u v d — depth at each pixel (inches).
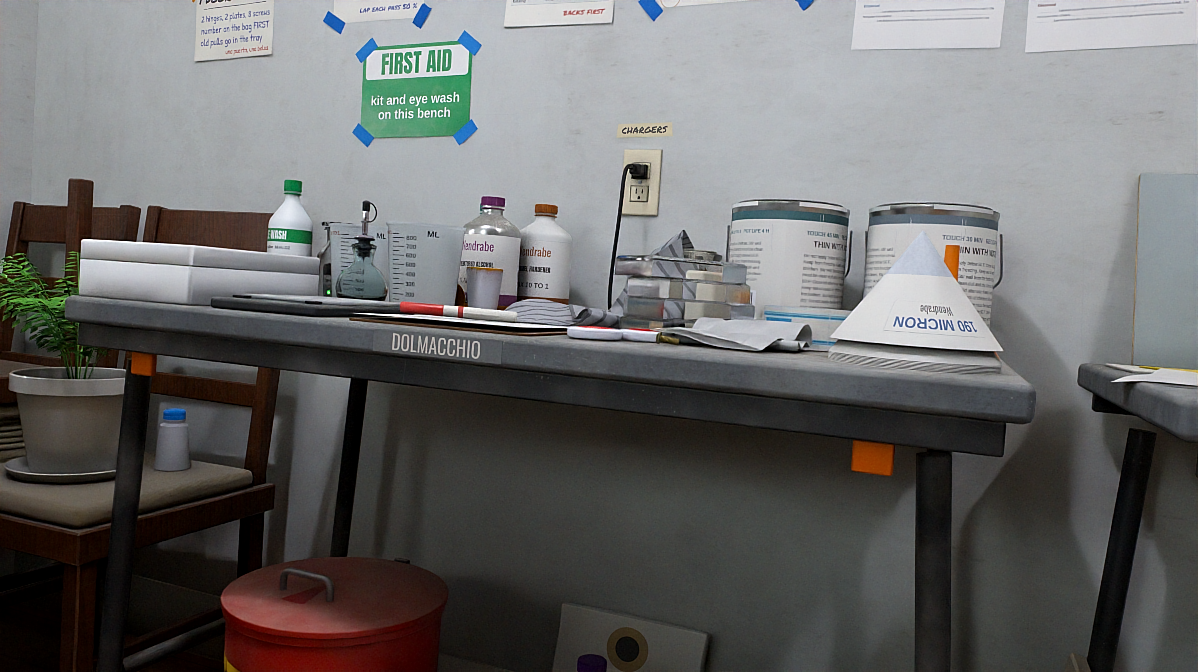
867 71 54.26
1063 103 50.21
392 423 68.03
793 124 56.03
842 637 55.31
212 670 72.65
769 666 57.09
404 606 47.25
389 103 67.64
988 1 51.57
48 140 82.32
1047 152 50.55
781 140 56.33
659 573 59.88
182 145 75.92
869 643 54.69
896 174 53.70
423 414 66.94
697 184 58.49
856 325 32.64
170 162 76.48
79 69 80.61
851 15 54.58
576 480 62.15
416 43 66.72
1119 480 49.40
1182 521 48.28
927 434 29.56
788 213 46.99
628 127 60.25
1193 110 47.83
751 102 57.04
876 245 46.52
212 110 74.57
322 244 70.35
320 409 70.65
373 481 68.78
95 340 44.60
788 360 31.57
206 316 41.32
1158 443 48.66
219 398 67.84
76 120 80.85
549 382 34.91
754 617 57.42
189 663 73.64
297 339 39.28
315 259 51.04
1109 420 49.55
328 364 39.04
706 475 58.53
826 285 47.52
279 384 72.22
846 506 55.10
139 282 43.51
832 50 55.05
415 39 66.75
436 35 66.04
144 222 77.76
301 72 70.92
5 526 53.50
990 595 52.02
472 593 65.51
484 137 64.59
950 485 32.28
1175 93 48.13
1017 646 51.50
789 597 56.54
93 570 52.49
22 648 74.30
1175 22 48.04
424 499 67.01
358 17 68.67
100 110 79.65
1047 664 50.91
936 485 32.02
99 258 44.42
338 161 69.64
